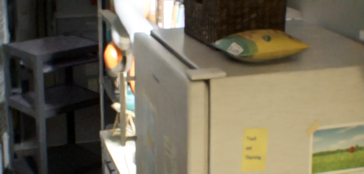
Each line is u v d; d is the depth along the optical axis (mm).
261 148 1891
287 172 1932
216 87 1814
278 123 1892
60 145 6151
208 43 2166
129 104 4183
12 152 5819
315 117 1925
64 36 5905
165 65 2012
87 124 7423
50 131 7208
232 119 1847
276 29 2163
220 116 1834
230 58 2024
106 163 3898
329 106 1932
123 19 3545
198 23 2236
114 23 3723
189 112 1808
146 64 2255
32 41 5712
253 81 1844
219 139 1847
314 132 1932
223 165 1866
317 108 1921
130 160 3583
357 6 2318
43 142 5357
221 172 1868
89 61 5504
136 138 2474
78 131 7207
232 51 1911
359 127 1975
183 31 2414
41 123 5315
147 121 2287
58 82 8131
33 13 8042
